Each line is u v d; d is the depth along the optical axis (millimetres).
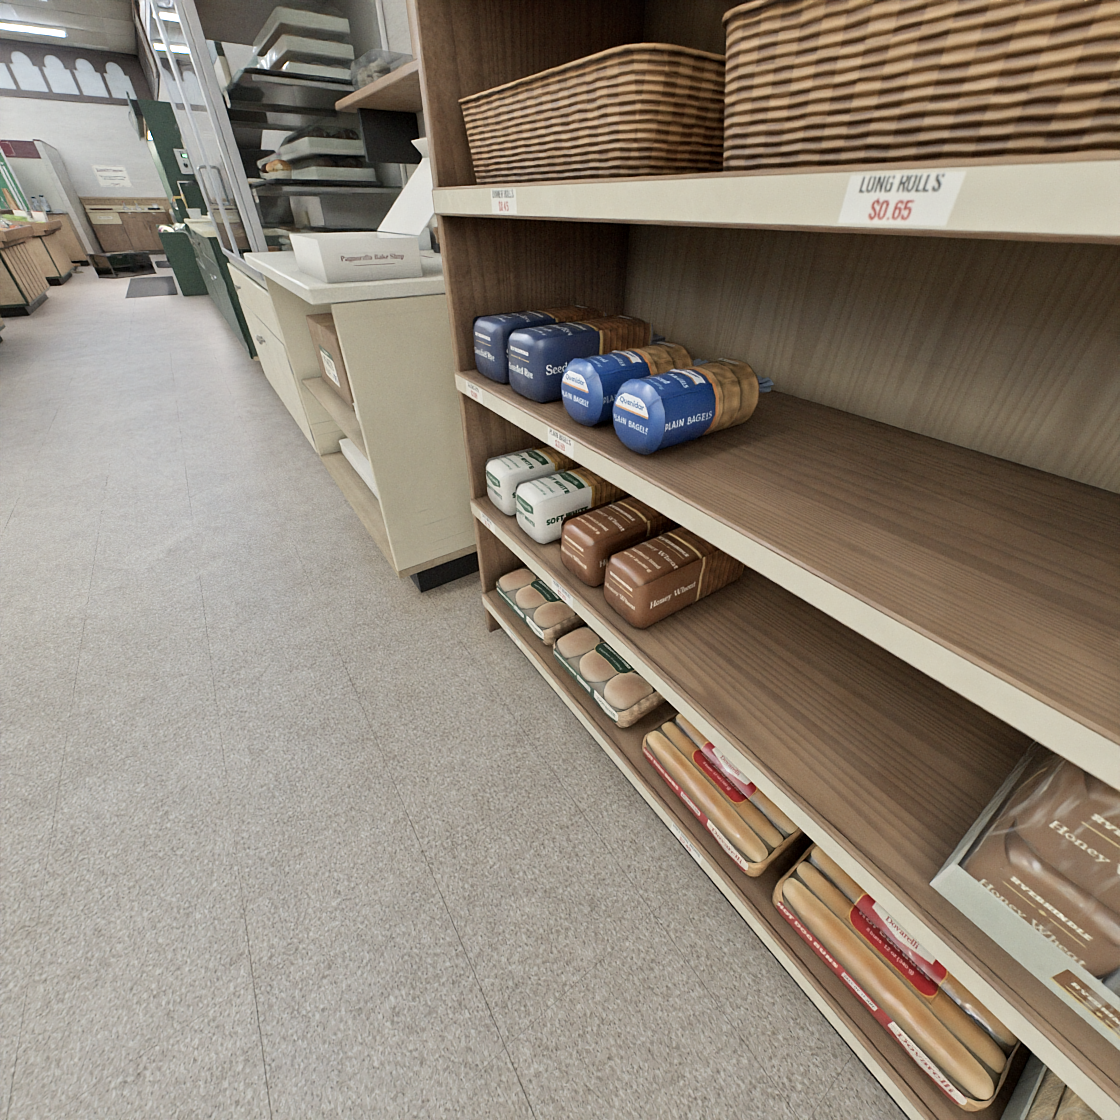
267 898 892
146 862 940
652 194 462
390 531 1395
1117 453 577
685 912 877
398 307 1124
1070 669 363
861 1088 703
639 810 1025
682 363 770
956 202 290
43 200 9395
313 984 794
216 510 2019
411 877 921
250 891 901
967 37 296
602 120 539
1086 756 327
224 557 1751
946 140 322
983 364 651
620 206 498
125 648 1392
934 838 548
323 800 1039
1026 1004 431
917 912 488
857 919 680
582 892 902
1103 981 428
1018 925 447
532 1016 764
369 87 1393
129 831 987
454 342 971
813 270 786
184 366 3798
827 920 679
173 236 6307
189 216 6302
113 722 1193
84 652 1379
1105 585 443
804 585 466
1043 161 257
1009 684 351
